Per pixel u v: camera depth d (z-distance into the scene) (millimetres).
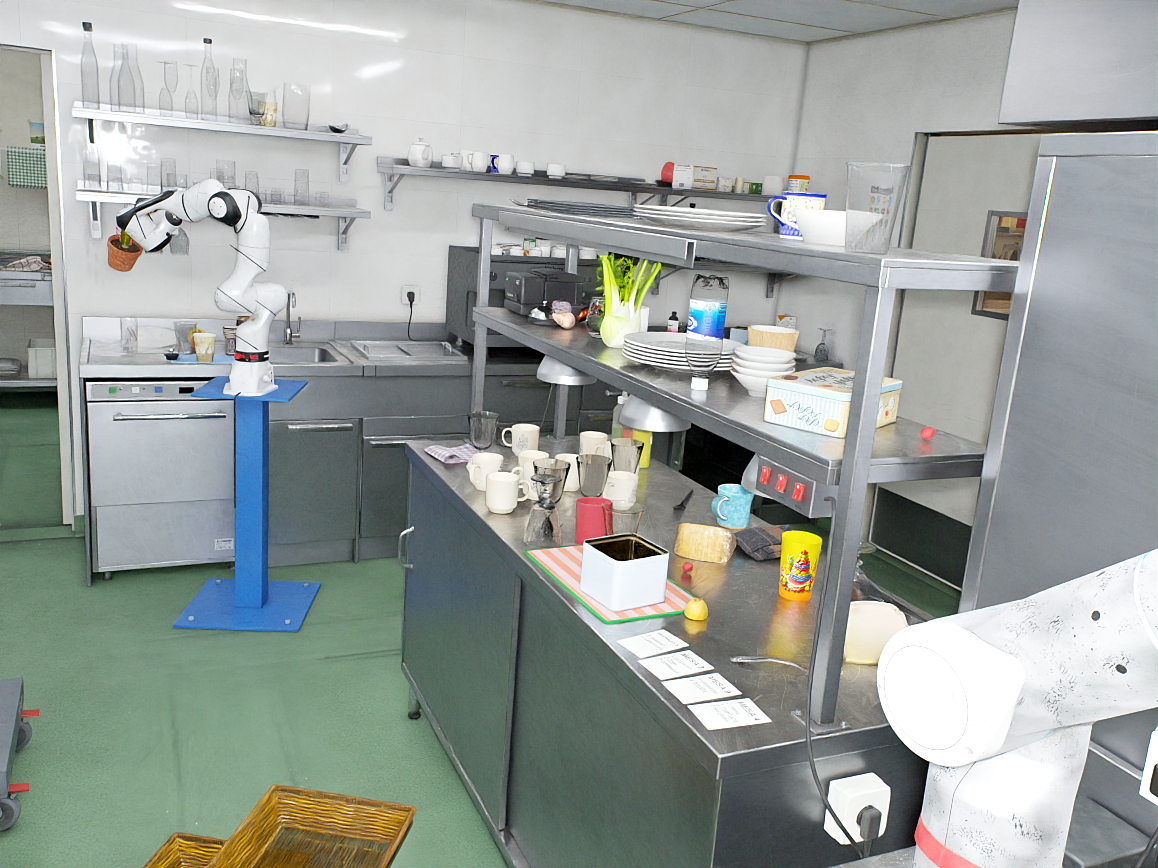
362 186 4670
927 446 1625
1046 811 894
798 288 5578
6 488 5090
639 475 2872
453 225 4888
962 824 917
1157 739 1199
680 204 5364
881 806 1557
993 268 1457
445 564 2753
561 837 2116
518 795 2345
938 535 4745
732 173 5448
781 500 1598
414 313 4912
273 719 3155
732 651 1798
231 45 4314
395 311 4872
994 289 1468
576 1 4751
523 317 2824
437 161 4783
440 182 4813
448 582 2732
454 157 4529
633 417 2273
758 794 1516
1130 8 2652
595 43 4963
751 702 1619
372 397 4281
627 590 1919
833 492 1540
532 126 4932
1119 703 750
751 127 5428
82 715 3106
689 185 5065
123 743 2974
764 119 5449
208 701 3233
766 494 1635
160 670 3406
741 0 4436
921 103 4702
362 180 4664
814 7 4477
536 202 2703
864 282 1407
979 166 4468
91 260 4291
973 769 923
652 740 1734
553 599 2012
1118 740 1320
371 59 4556
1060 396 1383
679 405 1883
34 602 3847
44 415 6517
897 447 1602
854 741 1565
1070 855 1203
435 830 2679
